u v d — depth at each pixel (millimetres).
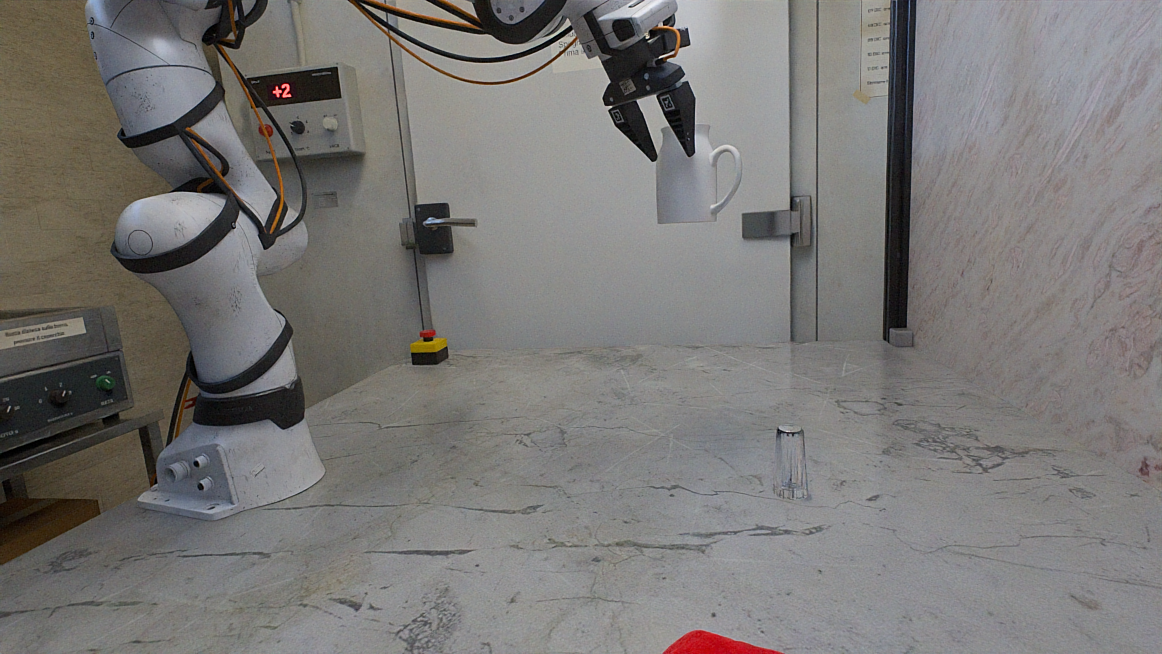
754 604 465
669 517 608
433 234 1653
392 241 1781
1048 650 399
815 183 1532
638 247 1586
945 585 473
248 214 670
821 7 1455
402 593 509
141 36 623
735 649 371
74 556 607
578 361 1312
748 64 1453
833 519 584
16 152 1748
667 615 459
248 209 668
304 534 622
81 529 665
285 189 1815
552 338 1678
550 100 1557
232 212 641
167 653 453
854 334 1583
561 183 1592
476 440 864
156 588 540
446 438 881
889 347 1257
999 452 711
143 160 659
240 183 704
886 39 1441
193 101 648
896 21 1180
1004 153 867
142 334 2126
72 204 1901
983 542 529
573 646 432
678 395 1018
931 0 1099
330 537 612
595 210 1589
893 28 1204
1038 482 631
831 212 1538
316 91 1658
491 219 1647
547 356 1382
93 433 1369
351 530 624
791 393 989
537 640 441
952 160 1036
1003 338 888
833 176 1521
